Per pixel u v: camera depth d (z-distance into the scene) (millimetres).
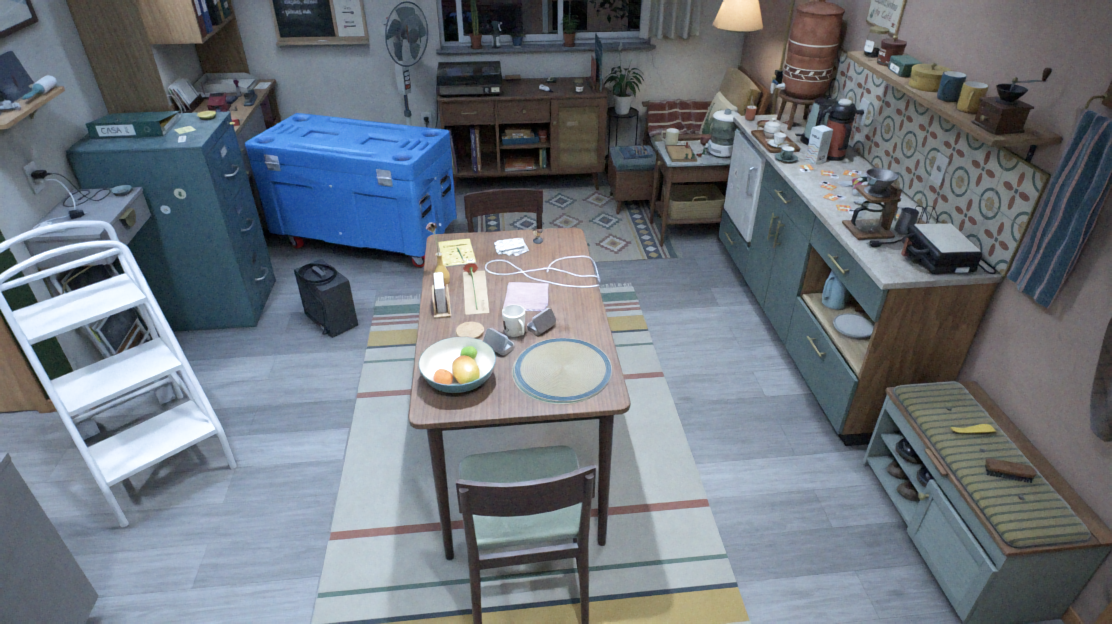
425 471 2936
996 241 2624
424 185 3977
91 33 3309
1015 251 2531
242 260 3615
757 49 4826
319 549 2623
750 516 2764
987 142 2304
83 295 2730
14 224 2789
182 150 3185
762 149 3612
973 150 2719
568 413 2170
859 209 2792
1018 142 2296
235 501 2804
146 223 3363
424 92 5016
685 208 4425
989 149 2632
